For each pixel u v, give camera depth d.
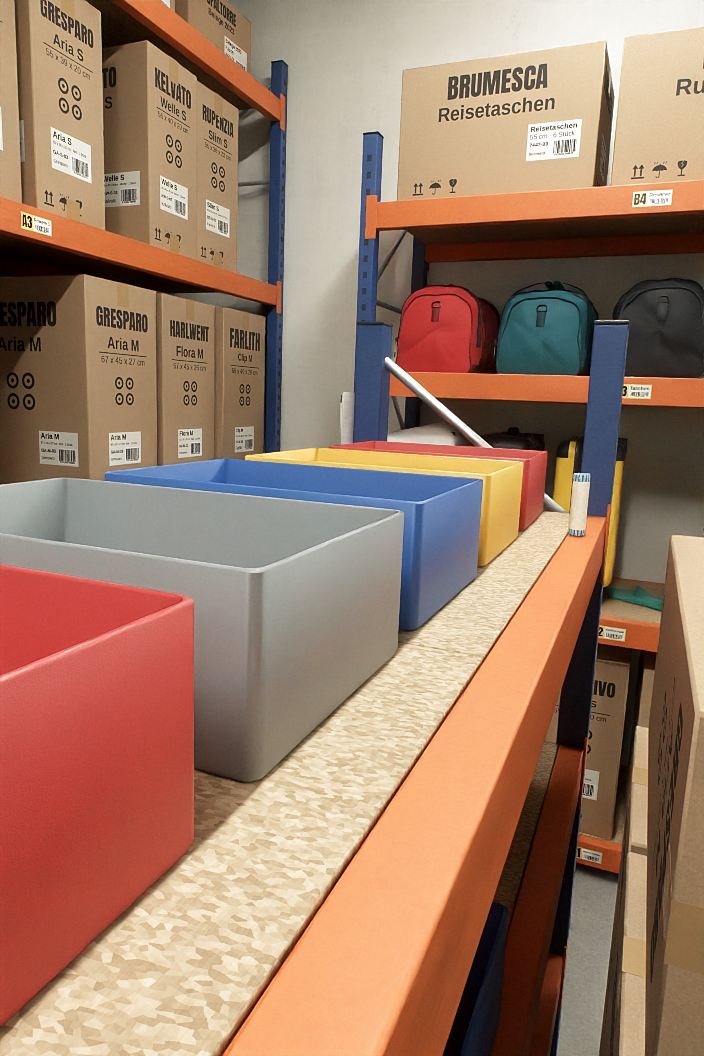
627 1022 0.619
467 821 0.304
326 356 3.061
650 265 2.543
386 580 0.461
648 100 1.985
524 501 0.984
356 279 2.962
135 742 0.237
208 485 0.597
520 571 0.757
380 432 1.293
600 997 1.846
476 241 2.667
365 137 2.242
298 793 0.320
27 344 2.161
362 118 2.858
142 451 2.357
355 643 0.420
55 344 2.121
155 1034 0.198
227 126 2.628
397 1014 0.209
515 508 0.902
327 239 2.985
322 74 2.894
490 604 0.630
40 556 0.352
